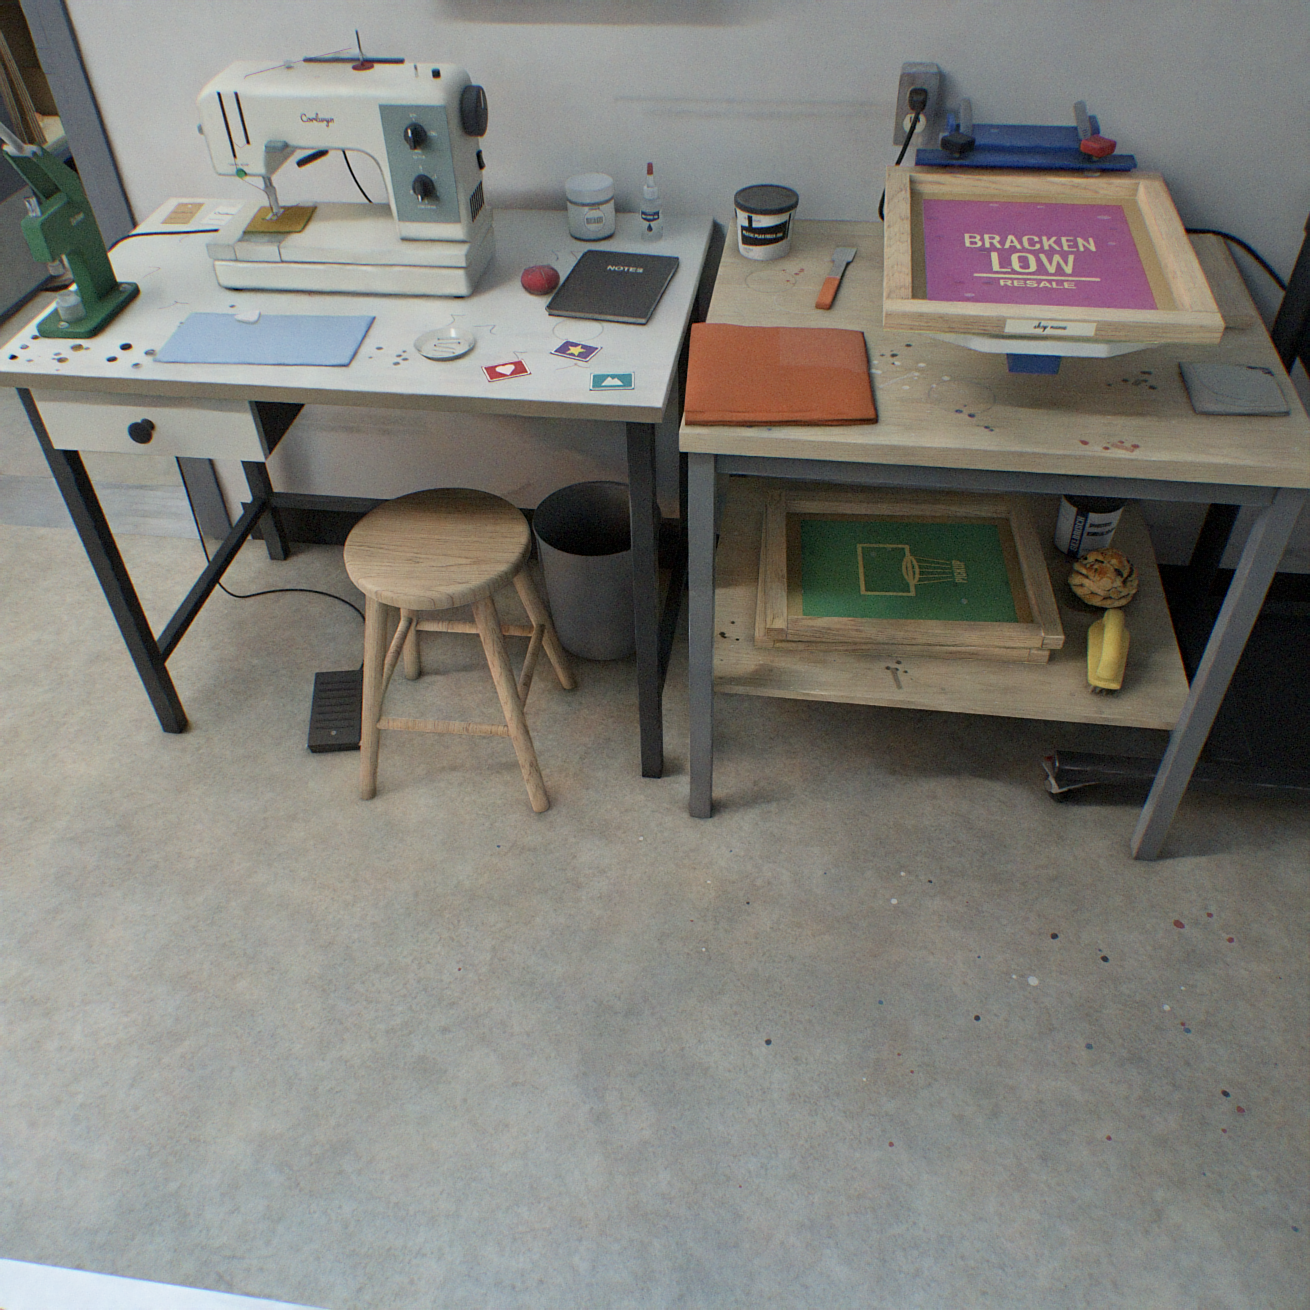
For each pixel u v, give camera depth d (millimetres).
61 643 2412
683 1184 1577
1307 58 1731
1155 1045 1706
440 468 2451
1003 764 2107
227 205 2093
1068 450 1460
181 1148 1631
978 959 1817
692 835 2008
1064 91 1808
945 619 1930
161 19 1930
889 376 1603
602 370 1634
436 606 1791
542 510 2262
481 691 2278
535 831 2023
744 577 2067
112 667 2355
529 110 1942
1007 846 1974
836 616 1943
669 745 2162
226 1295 768
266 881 1960
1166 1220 1528
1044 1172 1577
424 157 1679
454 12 1859
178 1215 1564
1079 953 1821
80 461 1844
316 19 1896
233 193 2113
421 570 1828
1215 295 1705
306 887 1949
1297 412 1511
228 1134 1644
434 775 2123
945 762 2114
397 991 1802
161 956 1859
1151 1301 1458
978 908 1885
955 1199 1554
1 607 2502
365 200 2086
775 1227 1534
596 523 2363
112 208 2154
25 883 1970
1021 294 1477
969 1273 1487
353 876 1963
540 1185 1581
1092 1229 1522
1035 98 1820
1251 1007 1746
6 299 3450
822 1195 1562
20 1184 1600
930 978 1795
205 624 2444
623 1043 1729
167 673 2148
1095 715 1802
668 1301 1472
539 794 2032
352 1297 1484
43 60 2003
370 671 1929
